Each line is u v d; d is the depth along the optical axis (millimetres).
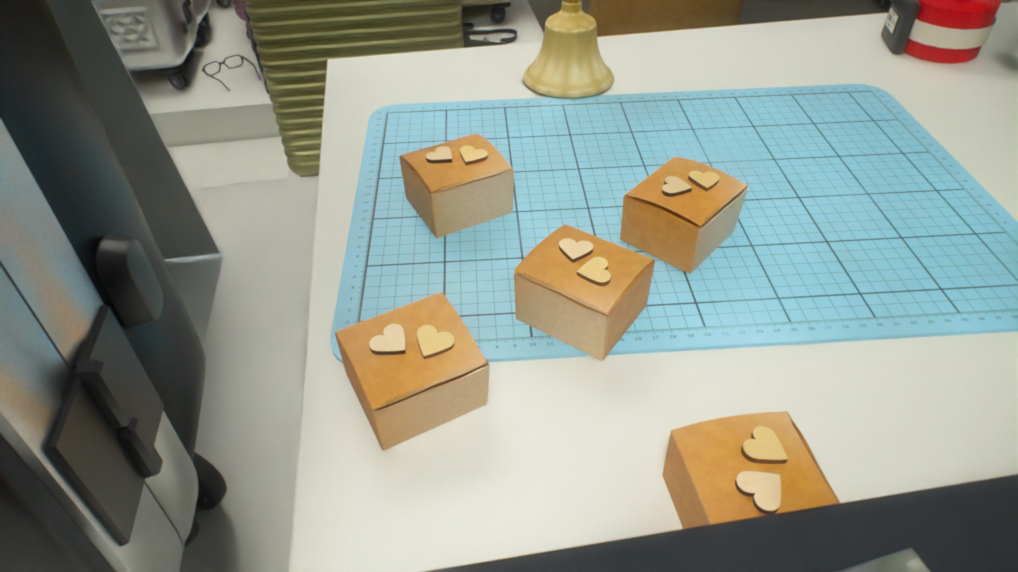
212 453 442
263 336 518
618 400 368
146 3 1948
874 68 652
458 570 163
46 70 232
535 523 317
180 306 331
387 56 688
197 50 2357
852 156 535
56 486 201
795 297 420
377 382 327
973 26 632
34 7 230
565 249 389
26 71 218
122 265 247
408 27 1608
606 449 346
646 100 606
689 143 553
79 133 250
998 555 164
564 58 604
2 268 189
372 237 470
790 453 297
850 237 462
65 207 231
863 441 347
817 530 169
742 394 370
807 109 590
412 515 321
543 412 363
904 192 499
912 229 467
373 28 1600
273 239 604
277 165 2020
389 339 341
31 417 190
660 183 443
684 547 167
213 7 2940
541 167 530
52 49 238
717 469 292
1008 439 347
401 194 507
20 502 190
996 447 343
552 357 390
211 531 403
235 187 664
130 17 1968
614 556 165
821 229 469
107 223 262
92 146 259
